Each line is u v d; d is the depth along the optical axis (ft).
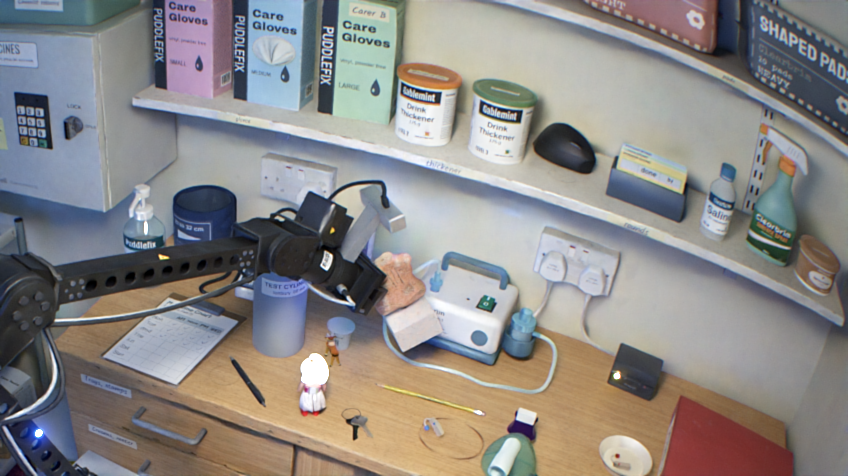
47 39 4.304
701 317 4.504
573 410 4.541
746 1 2.554
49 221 6.498
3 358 2.821
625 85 3.808
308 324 5.023
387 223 3.747
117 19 4.427
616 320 4.838
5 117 4.843
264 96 4.326
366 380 4.681
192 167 5.557
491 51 4.074
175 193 5.773
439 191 4.856
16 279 2.719
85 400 5.130
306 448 4.447
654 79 3.682
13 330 2.782
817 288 3.329
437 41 4.183
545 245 4.644
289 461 4.653
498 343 4.677
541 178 3.858
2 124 4.891
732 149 3.690
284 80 4.206
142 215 4.918
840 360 3.693
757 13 2.511
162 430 4.783
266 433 4.509
